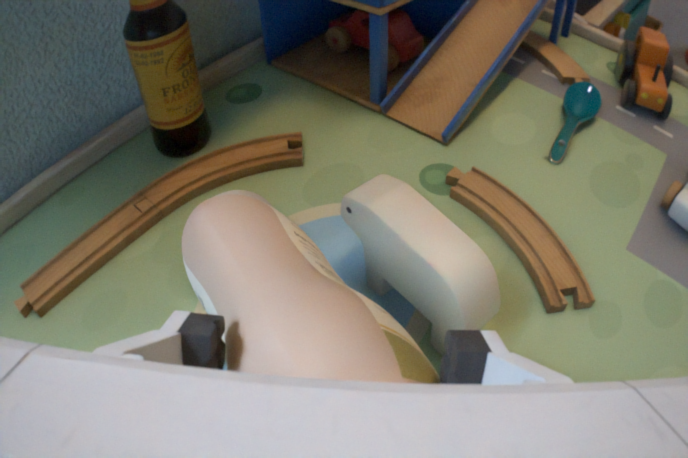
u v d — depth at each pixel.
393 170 0.468
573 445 0.075
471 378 0.131
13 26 0.368
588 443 0.075
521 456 0.072
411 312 0.371
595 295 0.372
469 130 0.505
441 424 0.081
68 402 0.076
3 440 0.062
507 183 0.454
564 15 0.626
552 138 0.497
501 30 0.518
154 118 0.454
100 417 0.074
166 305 0.381
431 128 0.496
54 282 0.383
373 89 0.511
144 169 0.485
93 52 0.456
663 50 0.497
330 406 0.085
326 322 0.134
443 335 0.328
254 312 0.143
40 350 0.091
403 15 0.542
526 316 0.364
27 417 0.069
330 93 0.553
